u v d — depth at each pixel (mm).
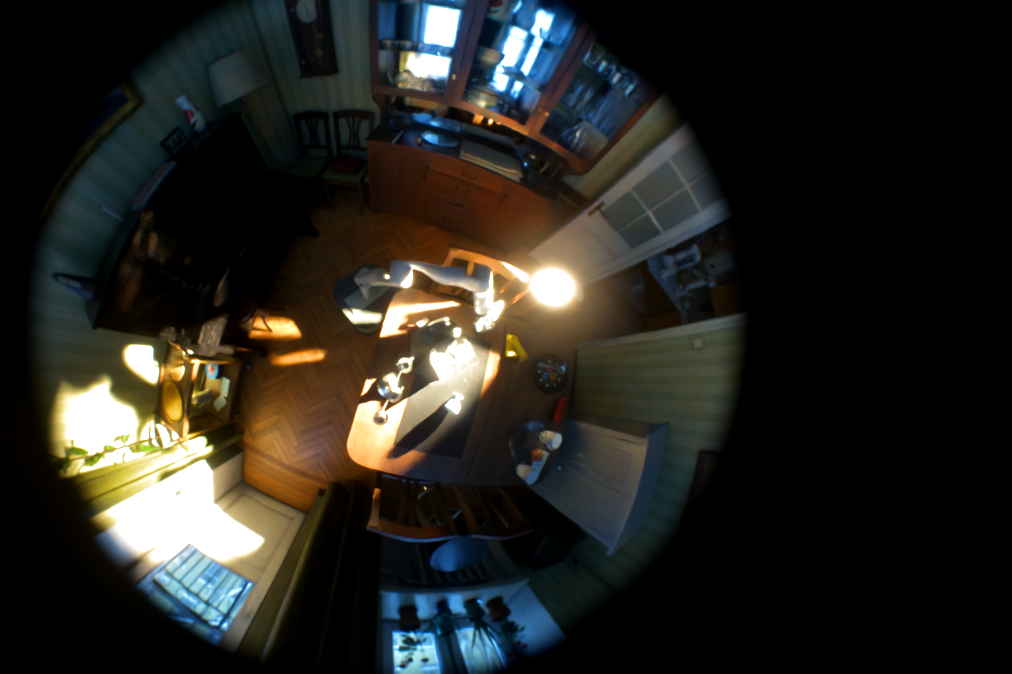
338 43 470
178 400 785
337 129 1201
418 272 1727
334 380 1500
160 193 408
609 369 1051
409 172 1232
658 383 536
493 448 731
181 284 715
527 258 1828
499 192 1114
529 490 1262
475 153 964
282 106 974
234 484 1108
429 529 517
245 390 1441
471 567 652
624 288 1606
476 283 539
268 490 1230
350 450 723
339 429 1412
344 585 405
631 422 516
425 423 758
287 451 1343
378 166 1246
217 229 845
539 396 787
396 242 1792
